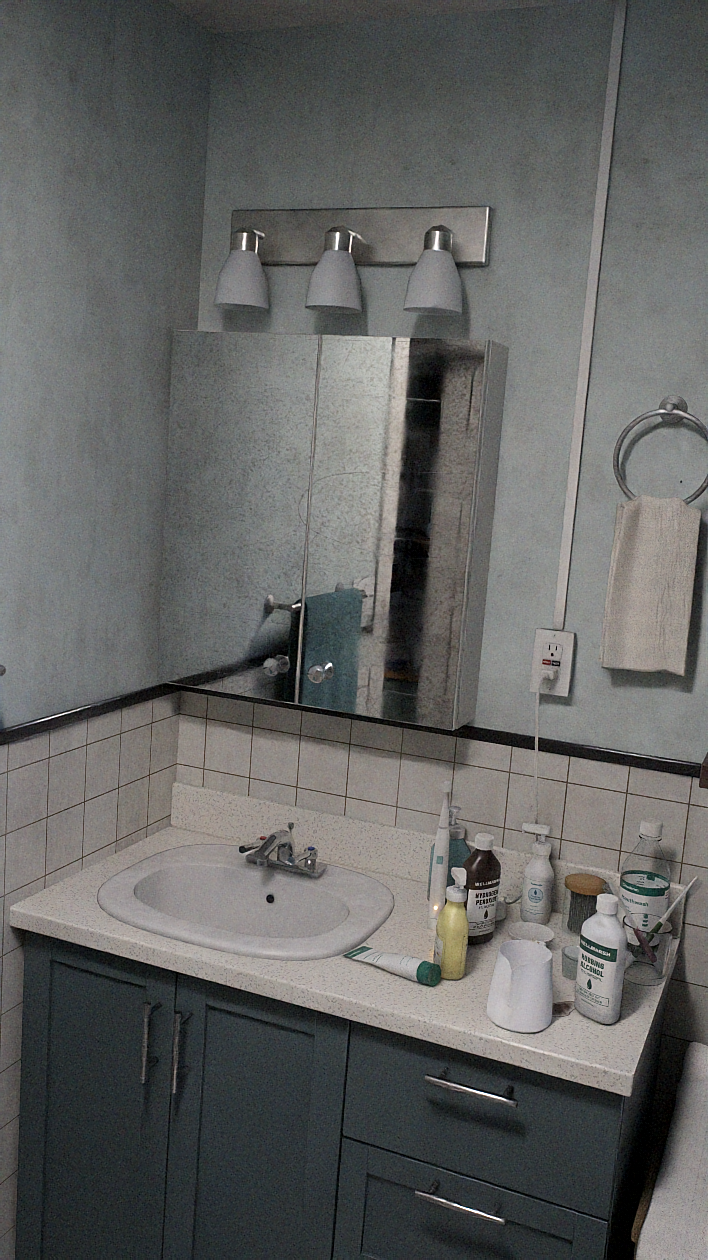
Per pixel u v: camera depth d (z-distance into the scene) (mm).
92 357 1947
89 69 1845
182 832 2343
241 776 2315
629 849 2020
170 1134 1865
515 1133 1625
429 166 2030
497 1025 1629
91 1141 1942
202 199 2204
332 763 2231
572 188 1938
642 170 1891
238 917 2133
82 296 1901
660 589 1895
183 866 2130
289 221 2123
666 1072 2039
